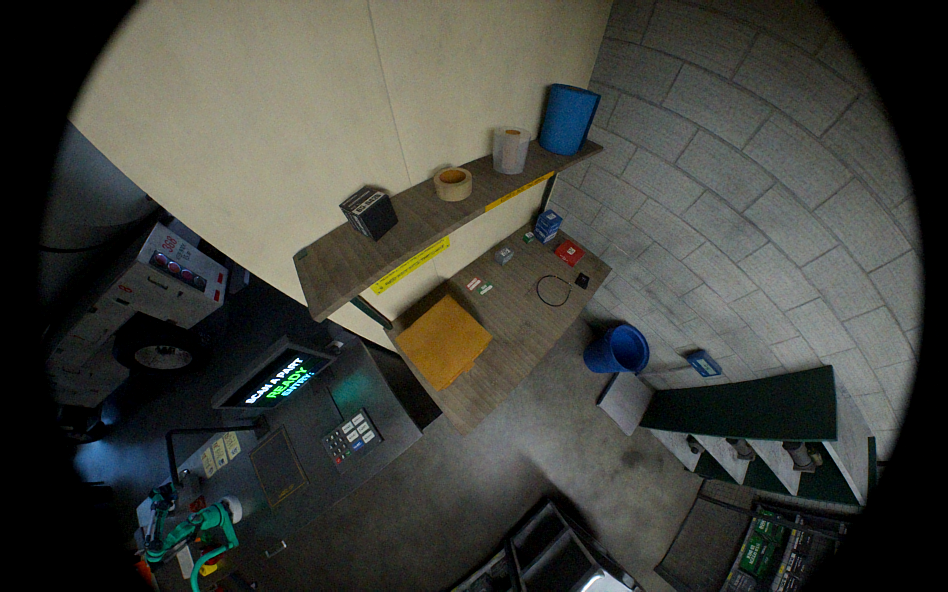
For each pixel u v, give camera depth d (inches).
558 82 24.06
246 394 17.30
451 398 32.77
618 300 56.99
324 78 9.40
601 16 17.25
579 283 44.70
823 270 12.68
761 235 20.02
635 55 19.78
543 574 24.77
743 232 22.44
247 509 16.88
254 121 8.13
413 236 17.79
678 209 30.48
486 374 35.07
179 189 6.59
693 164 24.06
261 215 12.34
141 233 26.92
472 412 31.69
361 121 13.52
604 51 22.39
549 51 18.74
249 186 10.40
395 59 11.40
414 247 17.12
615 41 20.15
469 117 20.33
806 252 14.46
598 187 41.68
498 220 43.18
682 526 35.31
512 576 26.61
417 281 37.21
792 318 19.10
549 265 47.86
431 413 42.43
